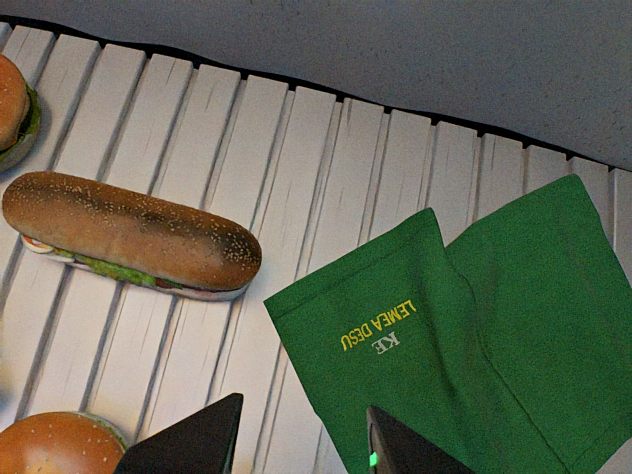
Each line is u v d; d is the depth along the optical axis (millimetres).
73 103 473
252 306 435
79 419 356
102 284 428
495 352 439
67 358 408
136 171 458
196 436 140
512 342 441
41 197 372
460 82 450
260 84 495
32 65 477
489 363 435
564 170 503
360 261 450
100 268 395
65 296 433
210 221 384
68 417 354
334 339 420
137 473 118
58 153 468
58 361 407
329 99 497
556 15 352
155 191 467
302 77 497
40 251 395
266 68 493
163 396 408
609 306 462
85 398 405
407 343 434
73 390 402
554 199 474
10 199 374
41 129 460
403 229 456
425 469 135
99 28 477
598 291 464
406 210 473
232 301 439
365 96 497
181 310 429
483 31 383
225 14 426
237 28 440
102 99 474
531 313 451
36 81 483
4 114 402
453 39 396
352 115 495
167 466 122
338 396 416
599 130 467
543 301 456
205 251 373
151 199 388
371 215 479
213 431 145
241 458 401
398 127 497
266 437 419
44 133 459
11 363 402
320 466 416
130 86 481
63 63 481
